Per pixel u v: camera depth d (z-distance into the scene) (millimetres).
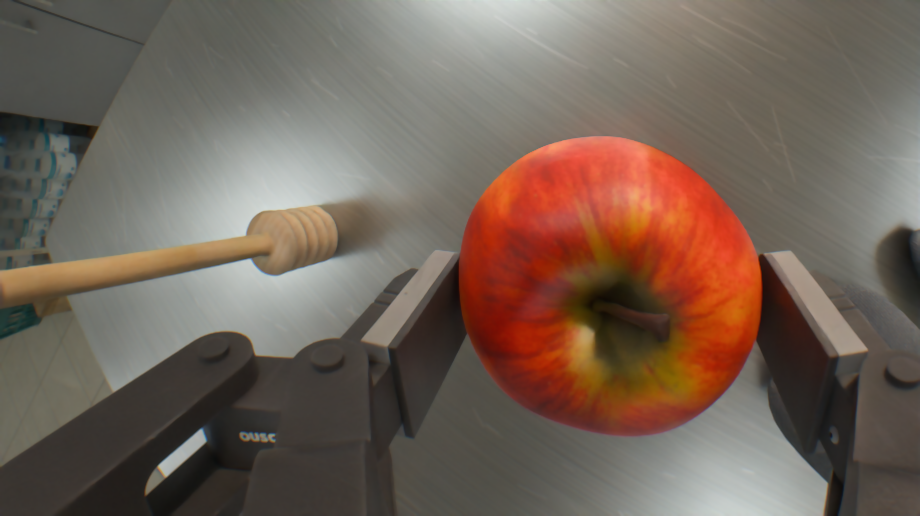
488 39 144
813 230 108
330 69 150
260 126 147
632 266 65
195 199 140
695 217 70
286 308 121
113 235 140
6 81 725
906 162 108
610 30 139
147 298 128
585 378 60
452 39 146
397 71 145
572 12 143
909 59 118
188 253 77
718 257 65
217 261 84
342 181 135
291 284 124
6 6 679
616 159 80
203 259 80
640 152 84
